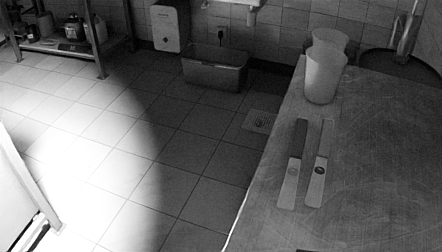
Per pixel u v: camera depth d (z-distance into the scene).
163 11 2.294
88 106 2.234
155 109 2.192
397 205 0.510
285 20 2.223
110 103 2.257
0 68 2.781
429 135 0.648
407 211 0.499
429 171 0.566
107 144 1.932
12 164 1.111
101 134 2.003
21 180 1.183
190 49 2.415
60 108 2.225
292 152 0.597
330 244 0.463
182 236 1.459
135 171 1.767
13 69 2.739
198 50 2.450
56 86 2.457
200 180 1.718
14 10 2.854
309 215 0.507
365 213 0.503
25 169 1.174
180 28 2.378
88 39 2.621
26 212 1.267
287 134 0.656
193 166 1.795
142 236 1.455
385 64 1.156
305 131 0.642
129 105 2.232
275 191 0.546
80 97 2.326
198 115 2.137
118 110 2.191
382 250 0.447
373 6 1.898
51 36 2.845
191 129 2.032
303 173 0.576
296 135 0.633
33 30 2.693
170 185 1.692
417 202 0.511
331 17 2.073
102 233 1.458
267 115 2.125
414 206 0.505
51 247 1.378
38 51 2.997
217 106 2.209
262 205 0.525
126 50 2.883
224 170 1.771
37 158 1.835
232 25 2.411
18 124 2.092
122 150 1.895
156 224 1.507
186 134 1.997
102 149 1.899
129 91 2.365
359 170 0.577
